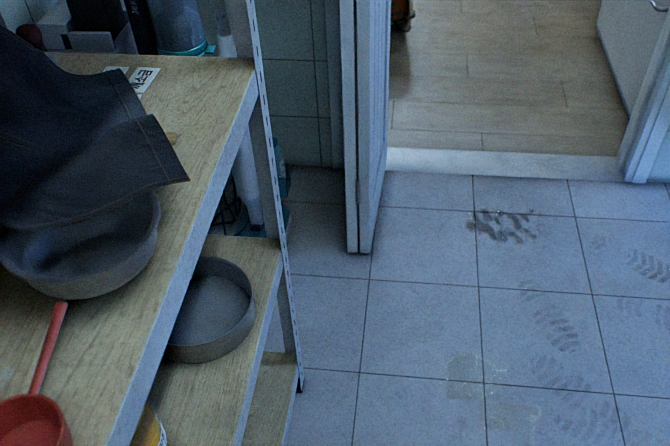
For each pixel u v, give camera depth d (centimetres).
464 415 144.7
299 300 170.6
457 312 165.7
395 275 175.6
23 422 50.4
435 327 162.5
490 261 177.9
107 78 87.6
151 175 63.0
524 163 207.4
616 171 202.8
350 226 173.2
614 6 236.8
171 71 89.1
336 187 203.0
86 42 103.7
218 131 78.4
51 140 74.5
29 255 61.3
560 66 249.7
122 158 64.9
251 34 84.9
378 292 171.5
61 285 55.0
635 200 193.4
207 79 87.2
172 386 96.1
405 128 224.3
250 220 183.2
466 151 213.2
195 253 67.7
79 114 81.5
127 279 58.1
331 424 144.4
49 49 105.8
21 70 78.5
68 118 80.4
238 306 106.1
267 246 116.4
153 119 69.8
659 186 197.5
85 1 99.9
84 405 51.8
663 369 151.3
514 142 216.2
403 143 218.2
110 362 54.7
